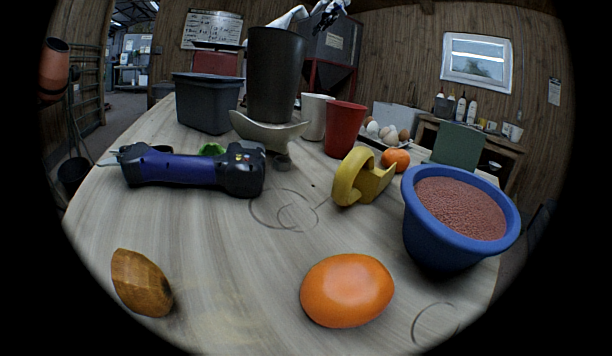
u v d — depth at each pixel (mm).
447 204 115
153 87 1567
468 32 1271
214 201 177
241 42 2428
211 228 134
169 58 1886
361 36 2734
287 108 576
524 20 506
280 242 140
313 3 2785
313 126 446
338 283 68
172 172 162
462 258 56
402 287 77
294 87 578
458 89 1473
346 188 182
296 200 217
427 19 1745
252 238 138
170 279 54
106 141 1089
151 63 1710
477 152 253
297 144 423
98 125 1234
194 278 68
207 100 356
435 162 353
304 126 274
